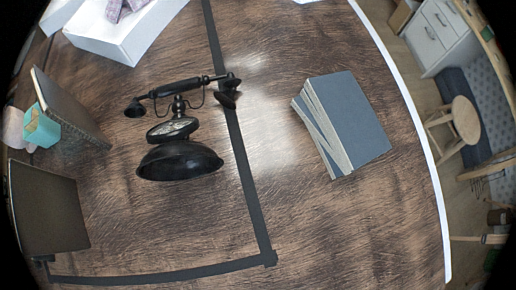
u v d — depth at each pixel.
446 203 1.268
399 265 0.433
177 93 0.479
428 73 1.401
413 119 0.523
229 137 0.487
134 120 0.488
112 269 0.404
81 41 0.475
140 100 0.473
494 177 1.253
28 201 0.247
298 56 0.542
